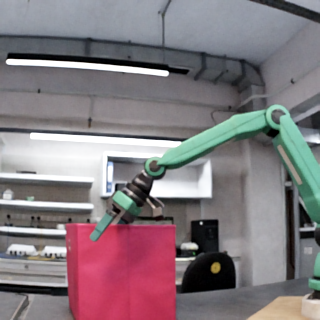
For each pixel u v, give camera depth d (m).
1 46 3.151
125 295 0.816
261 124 0.821
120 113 3.768
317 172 0.786
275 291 1.214
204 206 3.976
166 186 3.854
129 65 2.776
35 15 2.931
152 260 0.859
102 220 0.758
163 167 0.817
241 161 4.183
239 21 3.141
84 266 0.793
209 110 4.089
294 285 1.295
